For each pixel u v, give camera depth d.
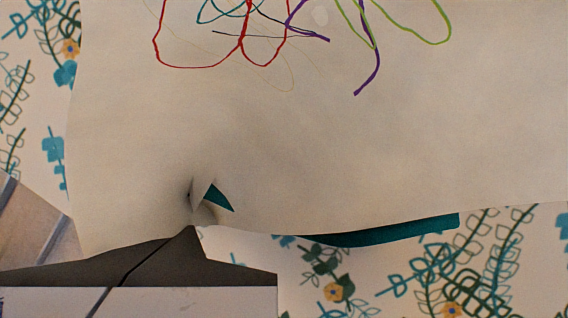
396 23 0.224
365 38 0.223
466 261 0.254
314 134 0.188
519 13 0.203
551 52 0.216
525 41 0.214
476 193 0.239
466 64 0.229
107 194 0.117
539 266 0.250
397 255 0.259
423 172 0.229
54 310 0.070
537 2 0.195
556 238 0.246
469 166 0.238
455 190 0.236
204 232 0.271
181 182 0.131
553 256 0.248
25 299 0.073
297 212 0.172
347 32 0.218
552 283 0.251
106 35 0.204
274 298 0.073
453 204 0.234
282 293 0.272
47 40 0.261
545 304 0.253
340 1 0.218
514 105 0.233
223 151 0.145
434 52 0.229
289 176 0.170
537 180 0.240
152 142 0.133
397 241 0.257
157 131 0.137
